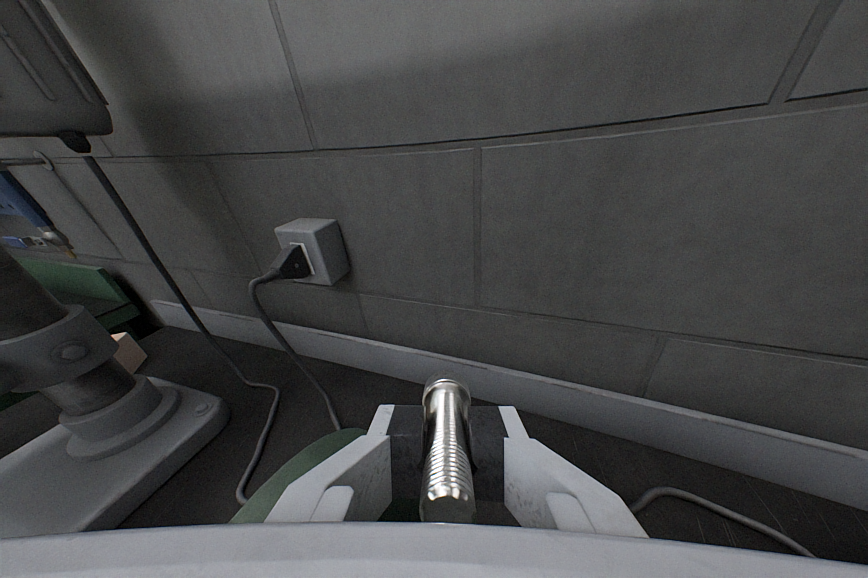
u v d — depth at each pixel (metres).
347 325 0.512
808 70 0.200
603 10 0.214
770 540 0.293
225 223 0.485
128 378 0.404
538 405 0.398
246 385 0.513
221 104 0.369
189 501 0.364
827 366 0.281
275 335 0.357
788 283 0.258
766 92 0.209
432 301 0.410
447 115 0.281
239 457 0.402
